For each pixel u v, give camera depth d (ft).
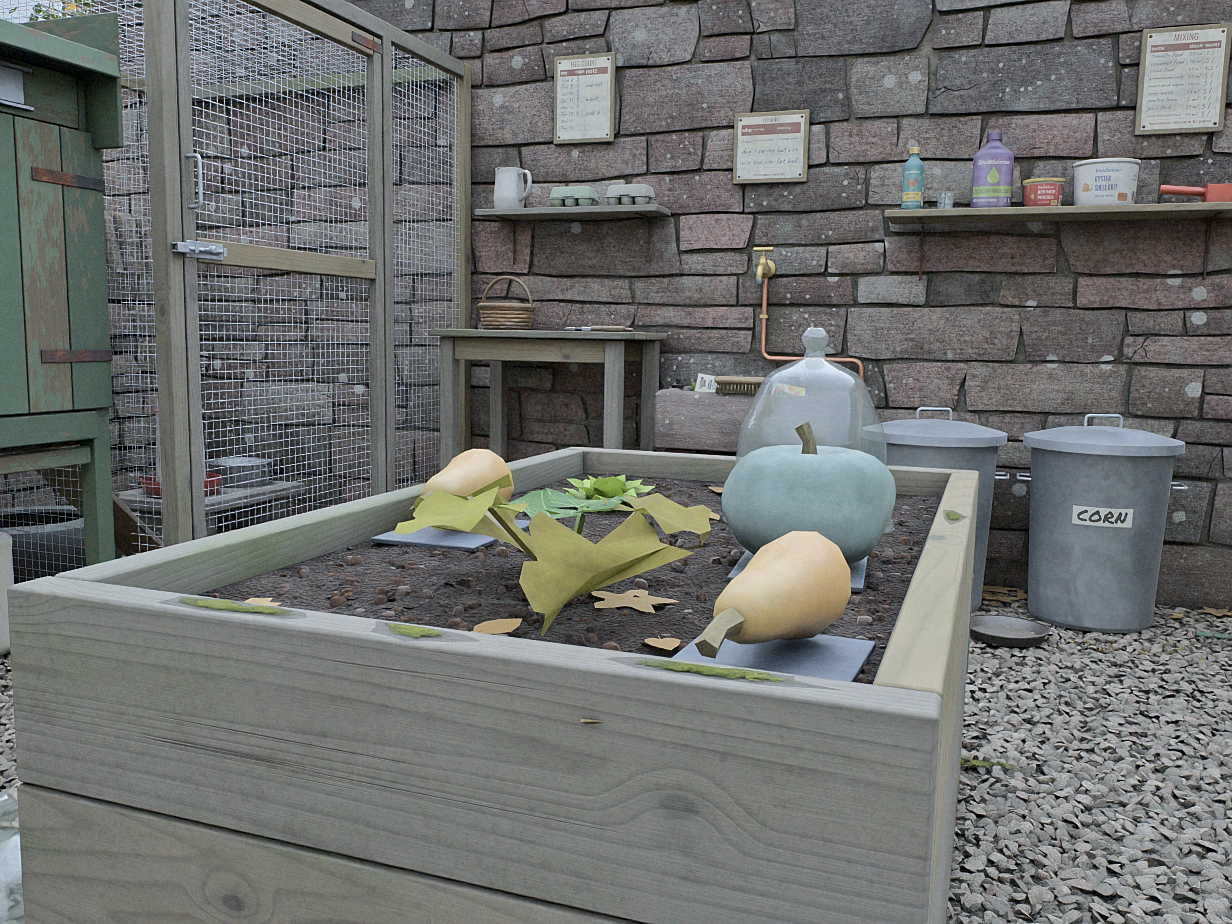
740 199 11.311
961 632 3.805
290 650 2.649
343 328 13.296
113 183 14.359
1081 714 7.289
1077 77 10.015
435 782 2.537
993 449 9.637
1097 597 9.184
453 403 11.198
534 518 3.191
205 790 2.804
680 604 3.439
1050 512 9.379
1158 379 10.066
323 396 13.519
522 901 2.497
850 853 2.186
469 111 12.190
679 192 11.546
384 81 10.514
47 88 7.488
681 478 6.549
